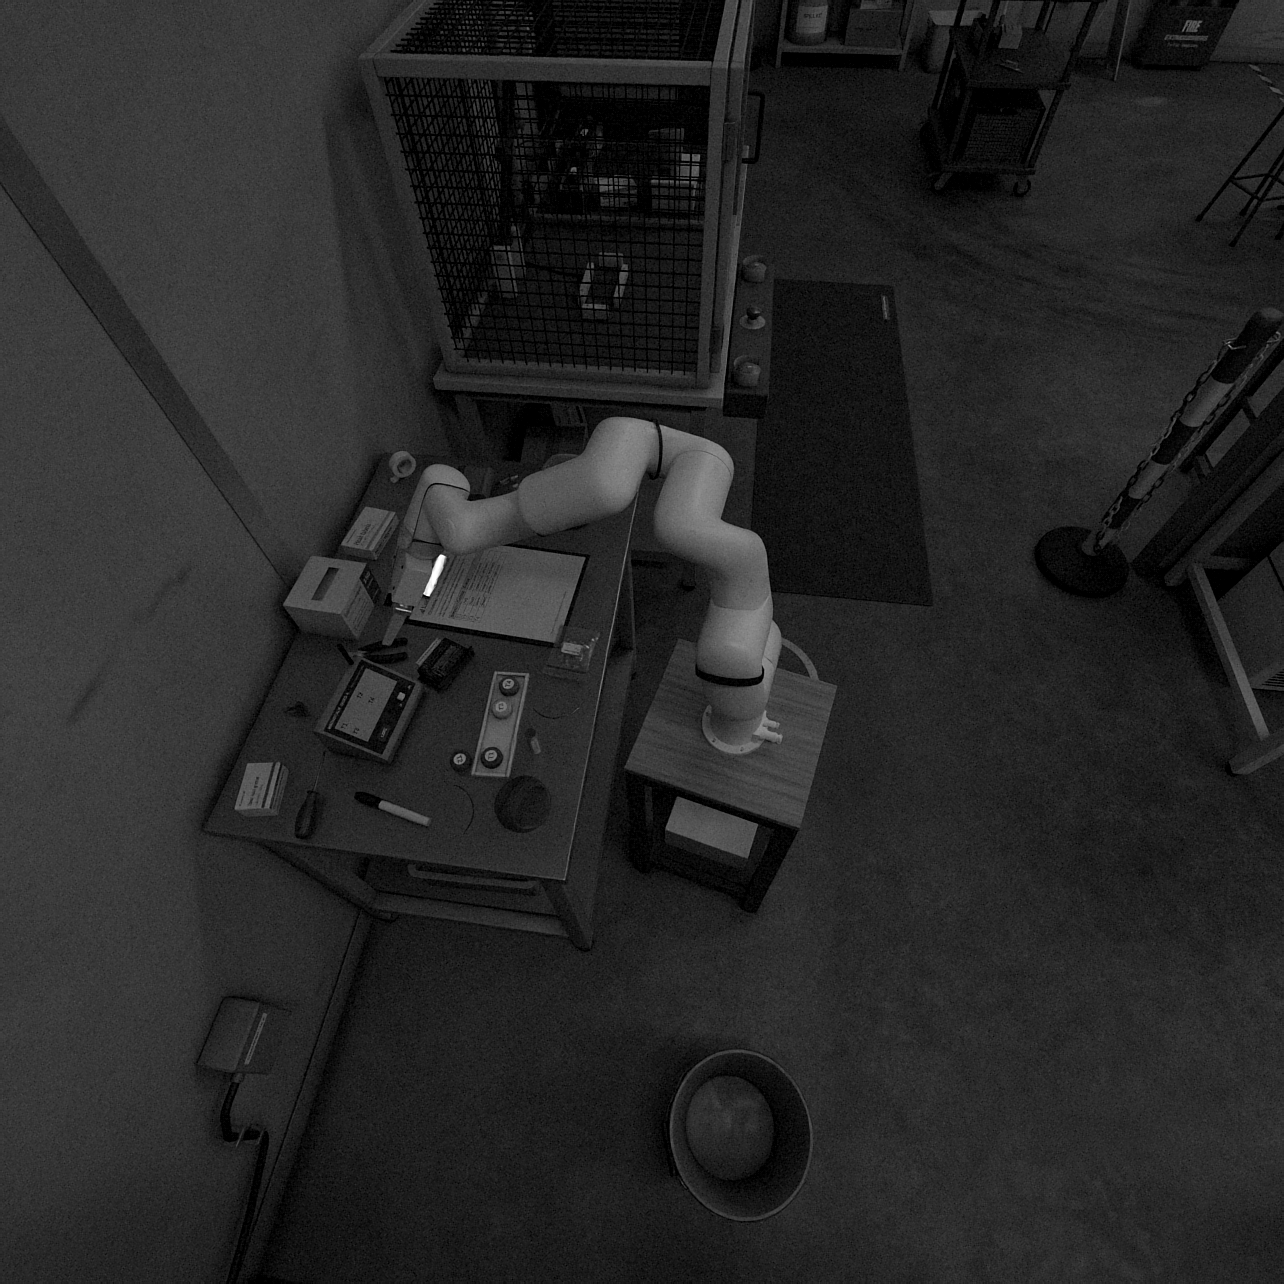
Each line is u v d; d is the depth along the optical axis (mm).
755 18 5032
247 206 1103
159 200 937
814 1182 1479
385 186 1517
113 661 936
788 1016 1657
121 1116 1024
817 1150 1510
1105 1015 1641
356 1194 1483
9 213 748
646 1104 1564
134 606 962
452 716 1220
